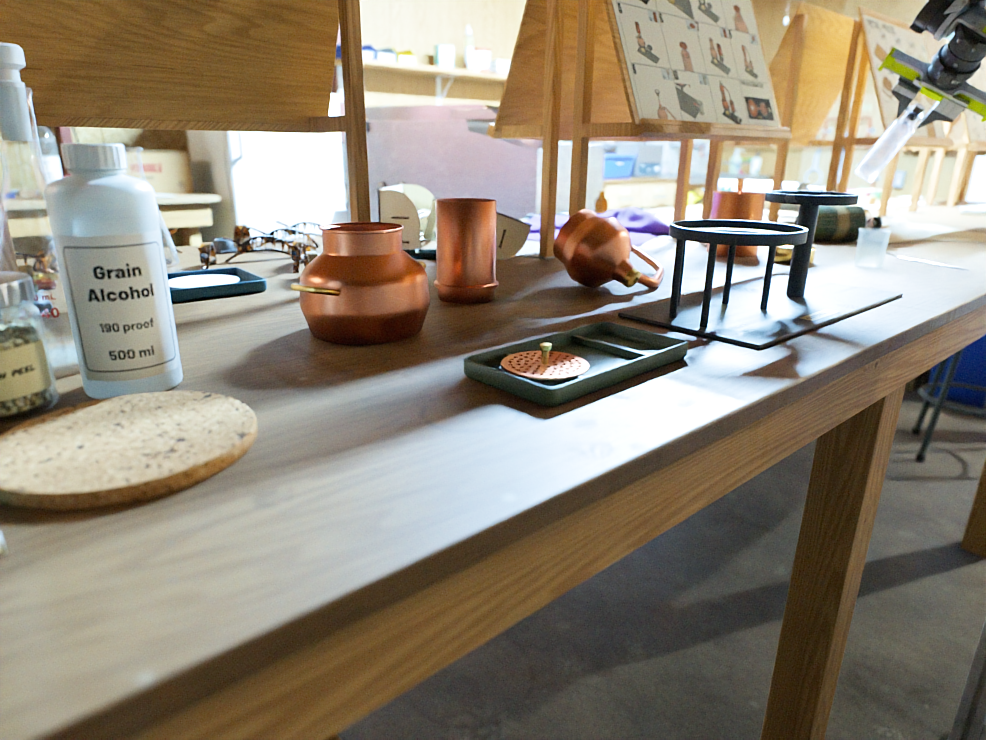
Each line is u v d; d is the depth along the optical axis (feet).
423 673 1.093
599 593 5.397
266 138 8.365
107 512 1.088
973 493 7.069
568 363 1.748
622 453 1.323
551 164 3.537
